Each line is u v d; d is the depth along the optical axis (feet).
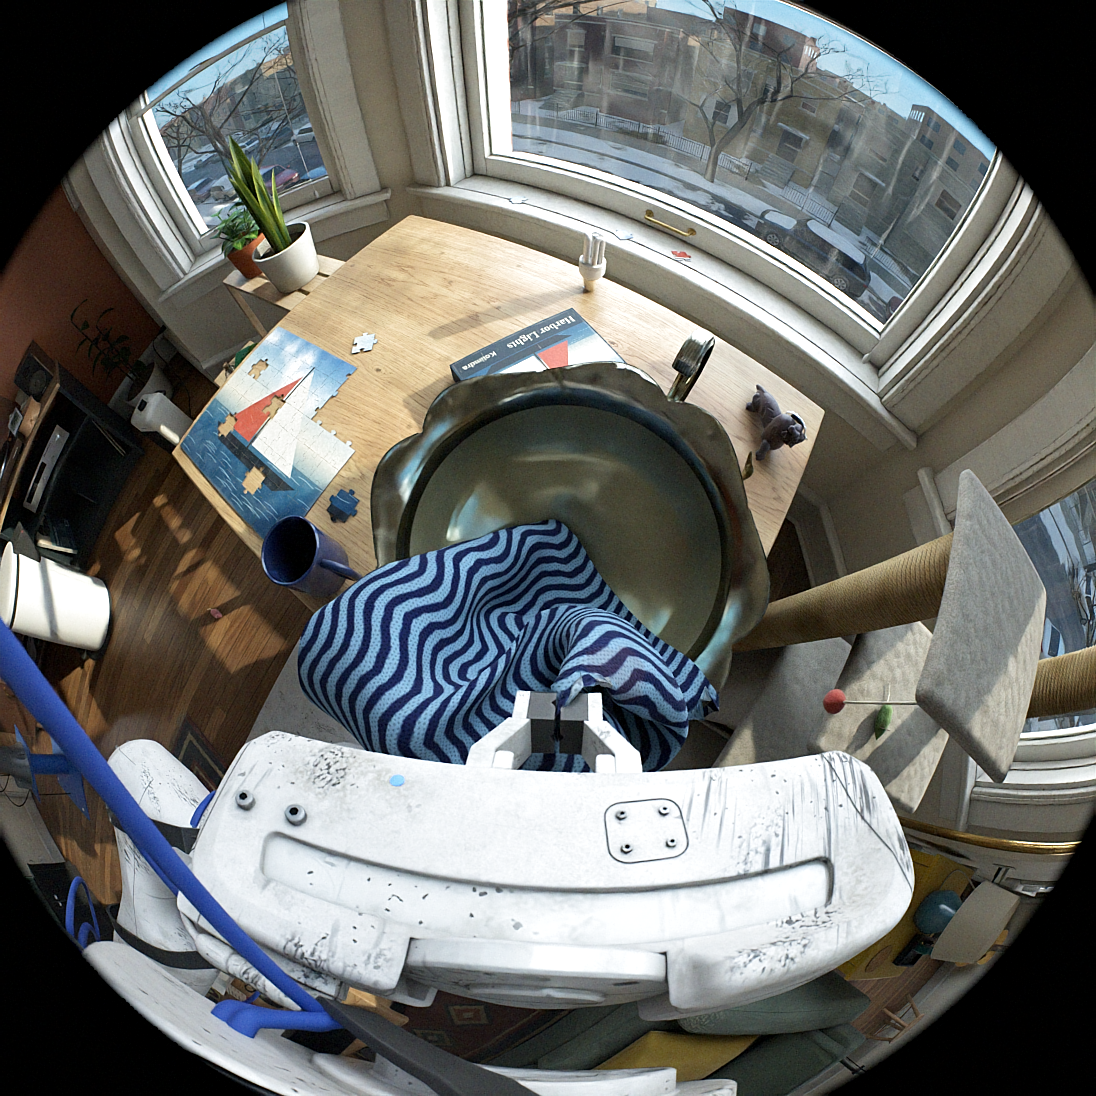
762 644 2.679
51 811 2.723
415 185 2.952
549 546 1.127
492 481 1.148
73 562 3.893
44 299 1.540
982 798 1.461
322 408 1.959
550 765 0.537
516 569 1.056
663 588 1.093
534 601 1.136
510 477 1.161
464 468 1.087
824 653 2.655
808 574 4.230
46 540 3.201
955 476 1.982
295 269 2.343
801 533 4.291
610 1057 1.712
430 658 0.774
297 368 2.023
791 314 2.528
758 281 2.611
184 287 2.967
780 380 2.021
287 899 0.211
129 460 4.459
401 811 0.318
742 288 2.571
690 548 1.072
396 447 0.920
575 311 1.958
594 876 0.265
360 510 1.824
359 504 1.831
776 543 4.324
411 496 0.947
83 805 3.054
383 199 2.999
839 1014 1.188
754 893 0.234
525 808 0.329
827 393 2.697
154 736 3.662
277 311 4.094
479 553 0.953
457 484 1.094
